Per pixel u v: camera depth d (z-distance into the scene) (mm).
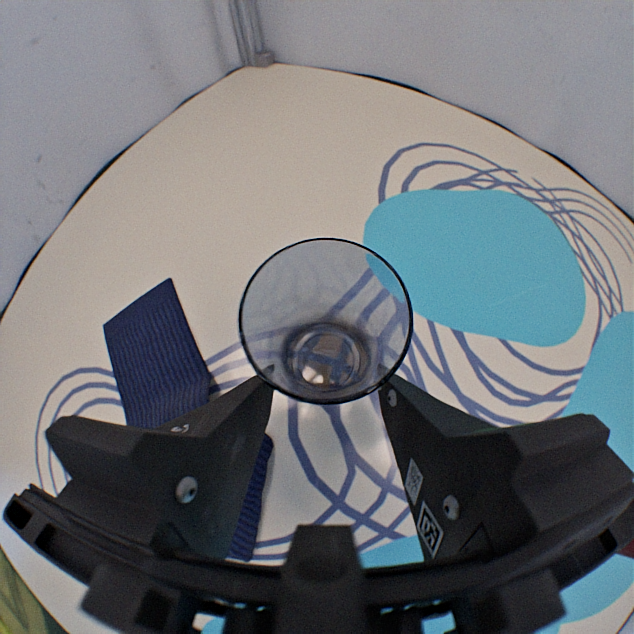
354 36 280
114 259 231
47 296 223
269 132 283
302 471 164
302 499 157
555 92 190
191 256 225
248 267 217
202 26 254
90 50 156
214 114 312
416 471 68
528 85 213
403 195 239
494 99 265
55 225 257
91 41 147
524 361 180
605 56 95
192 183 259
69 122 206
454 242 219
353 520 150
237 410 74
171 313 202
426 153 262
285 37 319
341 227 227
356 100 307
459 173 250
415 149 264
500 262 211
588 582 88
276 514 153
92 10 111
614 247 216
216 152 276
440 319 196
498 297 199
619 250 214
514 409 168
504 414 167
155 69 254
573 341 181
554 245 216
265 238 227
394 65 307
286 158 263
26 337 206
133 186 268
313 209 235
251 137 282
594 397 161
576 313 190
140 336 197
